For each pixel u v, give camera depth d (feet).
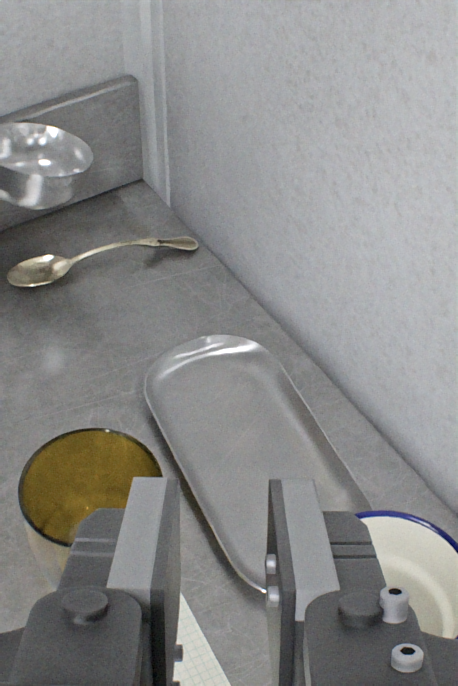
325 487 1.872
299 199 2.027
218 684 1.576
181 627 1.654
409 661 0.276
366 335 2.010
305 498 0.420
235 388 2.052
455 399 1.804
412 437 2.008
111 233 2.422
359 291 1.963
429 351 1.819
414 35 1.472
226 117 2.167
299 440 1.955
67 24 2.187
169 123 2.462
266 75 1.932
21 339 2.152
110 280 2.296
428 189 1.616
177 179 2.565
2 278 2.297
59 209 2.491
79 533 0.408
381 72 1.592
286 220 2.117
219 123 2.210
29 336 2.159
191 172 2.465
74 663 0.278
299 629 0.332
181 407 2.012
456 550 1.345
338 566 0.382
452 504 1.967
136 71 2.392
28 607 1.672
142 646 0.313
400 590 0.310
